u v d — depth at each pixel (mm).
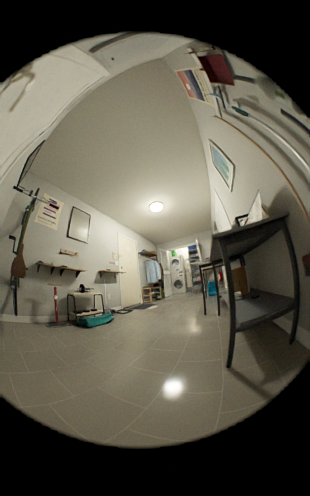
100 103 758
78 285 1939
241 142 484
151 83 542
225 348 478
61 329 1067
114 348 791
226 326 814
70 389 201
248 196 789
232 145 632
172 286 5180
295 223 258
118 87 579
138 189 2395
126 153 1577
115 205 2831
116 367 501
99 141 1306
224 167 1054
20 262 606
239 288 913
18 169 652
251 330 519
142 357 636
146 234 4647
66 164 1541
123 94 685
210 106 484
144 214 3326
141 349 770
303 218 184
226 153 829
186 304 2413
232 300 431
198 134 1211
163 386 294
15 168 542
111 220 3314
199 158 1646
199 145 1398
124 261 3361
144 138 1346
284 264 398
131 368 495
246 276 908
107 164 1731
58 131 959
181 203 2933
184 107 833
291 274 309
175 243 5410
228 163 899
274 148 212
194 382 270
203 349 580
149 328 1297
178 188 2411
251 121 238
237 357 320
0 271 829
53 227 1777
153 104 838
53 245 1717
